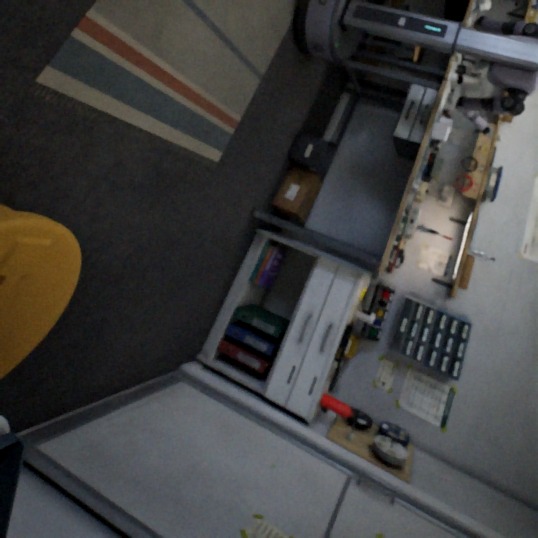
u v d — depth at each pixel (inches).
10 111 37.87
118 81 47.94
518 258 99.64
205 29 59.60
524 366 89.78
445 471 80.19
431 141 99.15
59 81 41.31
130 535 42.53
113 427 56.91
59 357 51.07
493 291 97.11
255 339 84.80
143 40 49.71
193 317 79.01
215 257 80.65
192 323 79.27
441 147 114.88
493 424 85.95
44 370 49.47
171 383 73.94
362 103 124.35
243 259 92.74
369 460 72.01
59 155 43.66
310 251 90.89
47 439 49.97
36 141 40.92
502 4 134.45
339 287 86.19
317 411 80.21
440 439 85.93
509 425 85.55
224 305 89.18
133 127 52.14
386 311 94.91
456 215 106.04
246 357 83.42
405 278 100.79
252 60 73.54
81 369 55.13
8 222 26.39
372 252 104.52
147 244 60.75
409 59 108.84
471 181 100.06
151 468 52.13
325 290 86.26
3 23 35.40
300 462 65.95
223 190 76.63
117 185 52.27
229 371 82.58
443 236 97.32
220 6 61.32
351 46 93.90
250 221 90.81
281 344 83.38
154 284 64.90
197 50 59.22
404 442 80.43
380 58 103.79
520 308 94.84
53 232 29.30
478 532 63.65
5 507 14.66
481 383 89.37
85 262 50.83
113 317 58.19
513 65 76.14
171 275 68.52
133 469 50.80
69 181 45.64
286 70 87.25
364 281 91.46
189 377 78.25
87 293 52.49
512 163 110.32
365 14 82.02
